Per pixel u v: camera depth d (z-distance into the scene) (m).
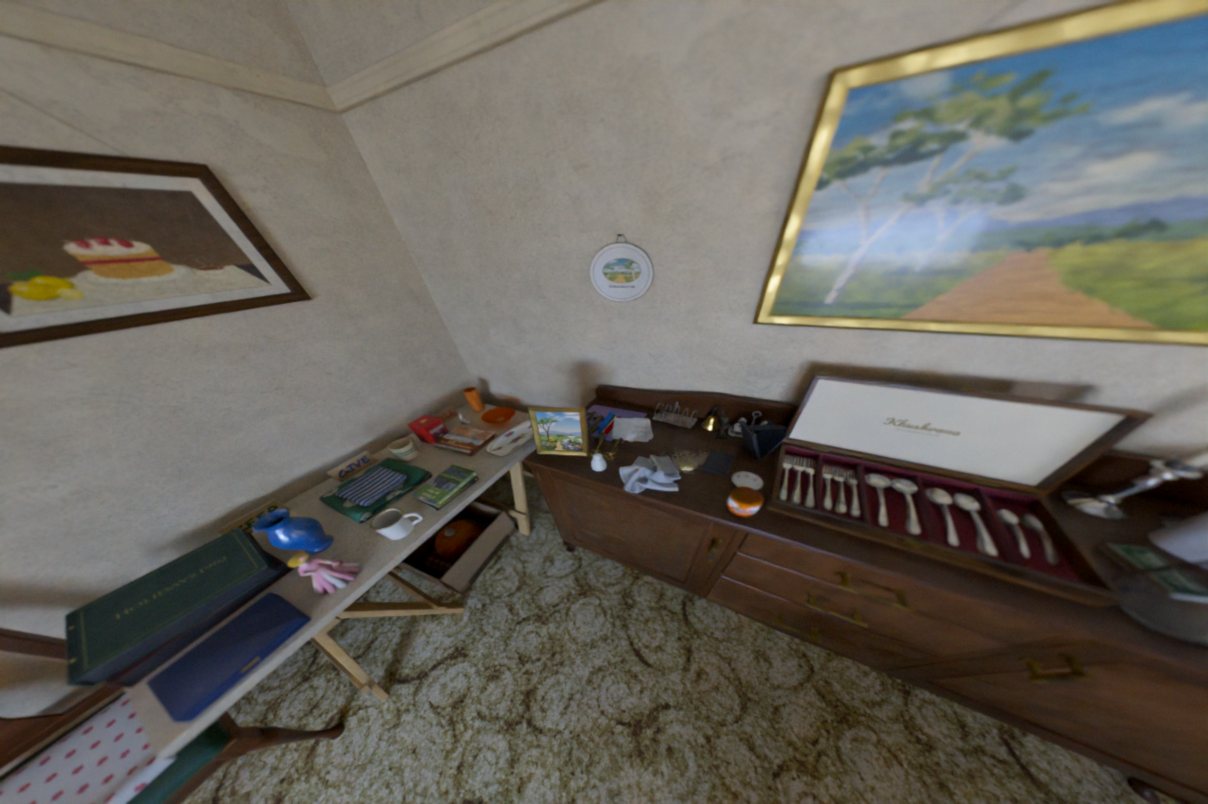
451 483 1.026
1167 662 0.447
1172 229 0.461
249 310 0.869
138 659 0.627
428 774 0.890
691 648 1.116
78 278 0.640
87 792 0.634
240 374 0.891
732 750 0.893
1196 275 0.480
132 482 0.783
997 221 0.525
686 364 1.005
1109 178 0.453
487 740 0.943
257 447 0.972
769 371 0.900
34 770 0.667
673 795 0.828
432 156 0.881
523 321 1.185
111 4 0.592
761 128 0.572
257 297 0.866
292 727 0.998
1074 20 0.381
